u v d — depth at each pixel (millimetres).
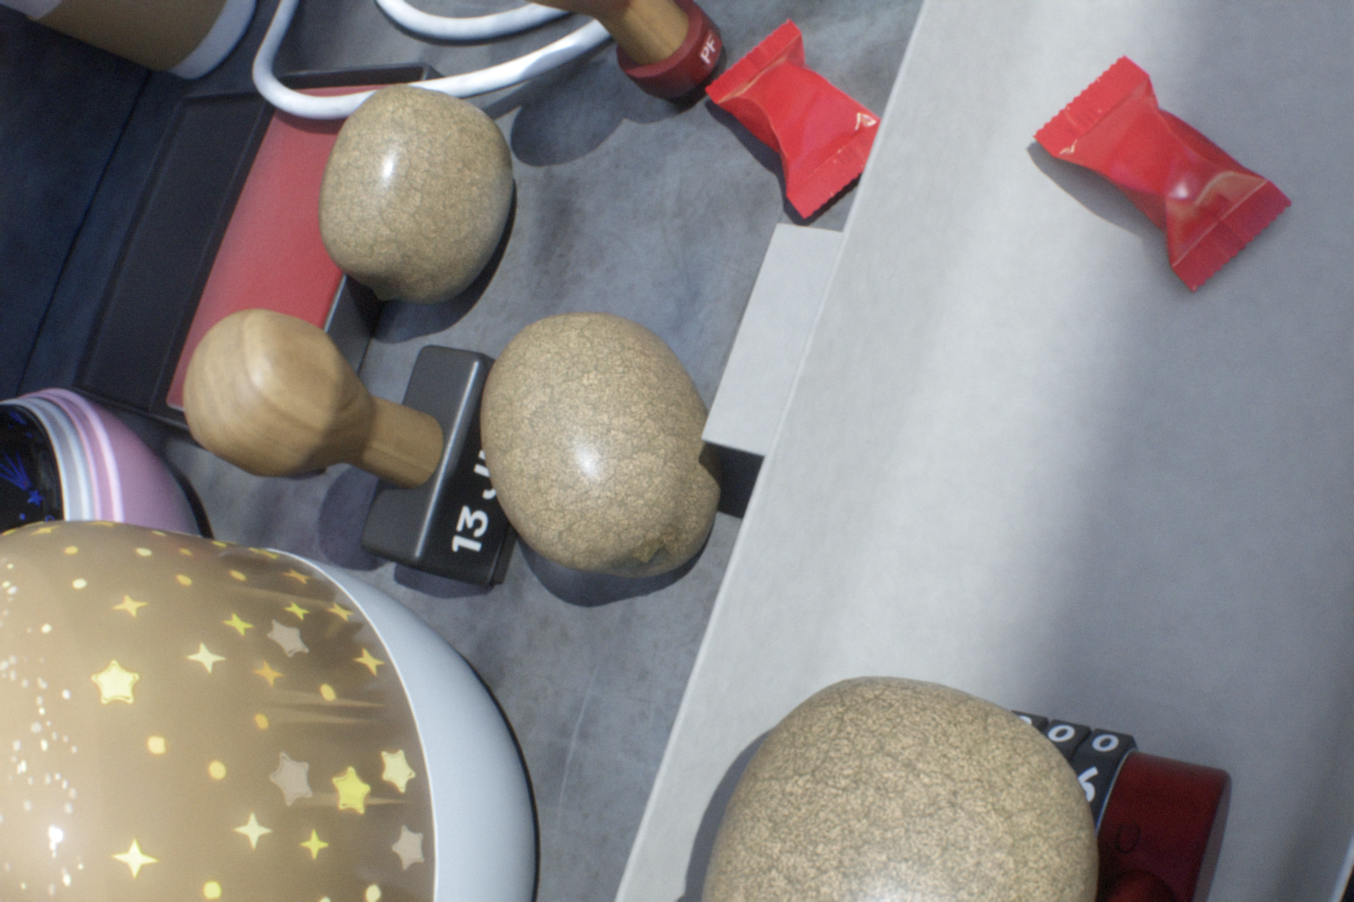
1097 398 200
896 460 210
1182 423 193
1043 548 199
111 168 383
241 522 297
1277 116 195
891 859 121
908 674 205
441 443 227
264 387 181
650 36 236
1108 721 188
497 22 287
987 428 209
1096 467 198
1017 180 216
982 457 208
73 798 142
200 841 143
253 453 187
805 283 193
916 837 122
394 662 194
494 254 274
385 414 214
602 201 263
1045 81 217
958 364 213
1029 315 210
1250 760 175
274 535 289
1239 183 189
